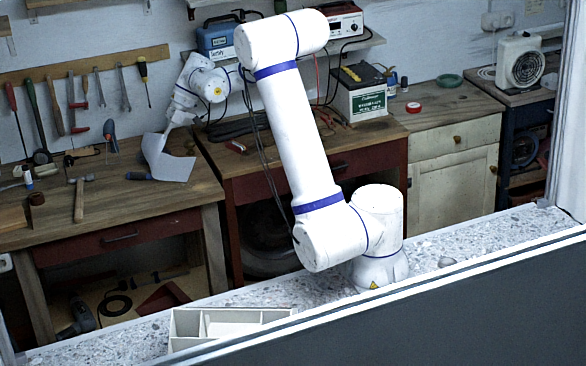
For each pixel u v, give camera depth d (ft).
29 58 10.142
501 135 12.456
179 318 7.296
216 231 10.096
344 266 8.584
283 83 7.611
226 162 10.261
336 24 10.664
